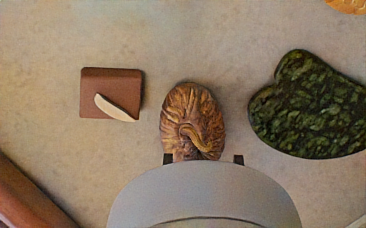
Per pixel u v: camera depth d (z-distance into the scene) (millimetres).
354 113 301
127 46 276
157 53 280
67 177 303
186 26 276
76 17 267
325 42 288
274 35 283
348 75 298
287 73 286
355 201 335
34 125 288
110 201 313
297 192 326
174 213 165
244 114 300
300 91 292
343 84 293
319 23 284
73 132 292
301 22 282
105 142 297
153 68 283
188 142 279
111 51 276
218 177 202
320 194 329
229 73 289
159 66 283
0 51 269
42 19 265
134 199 201
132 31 273
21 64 273
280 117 297
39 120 287
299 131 302
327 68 288
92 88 269
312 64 286
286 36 284
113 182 308
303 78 289
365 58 295
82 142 295
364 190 332
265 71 291
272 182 212
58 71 277
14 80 276
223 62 286
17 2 260
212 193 193
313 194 329
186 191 195
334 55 292
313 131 303
